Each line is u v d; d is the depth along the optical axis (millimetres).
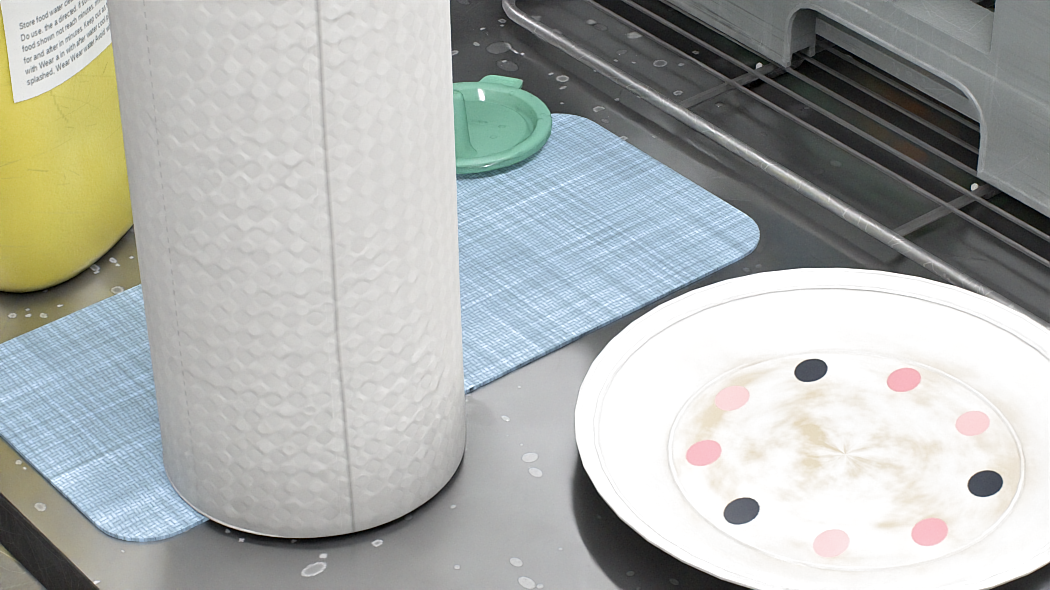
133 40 813
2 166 993
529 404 968
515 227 1065
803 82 1162
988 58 1039
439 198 861
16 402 971
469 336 1002
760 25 1149
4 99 979
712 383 972
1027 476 924
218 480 898
